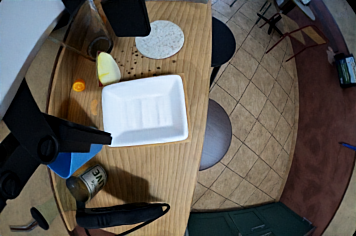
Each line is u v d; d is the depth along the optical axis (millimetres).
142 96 189
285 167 1274
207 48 213
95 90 210
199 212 1250
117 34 88
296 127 1205
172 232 222
